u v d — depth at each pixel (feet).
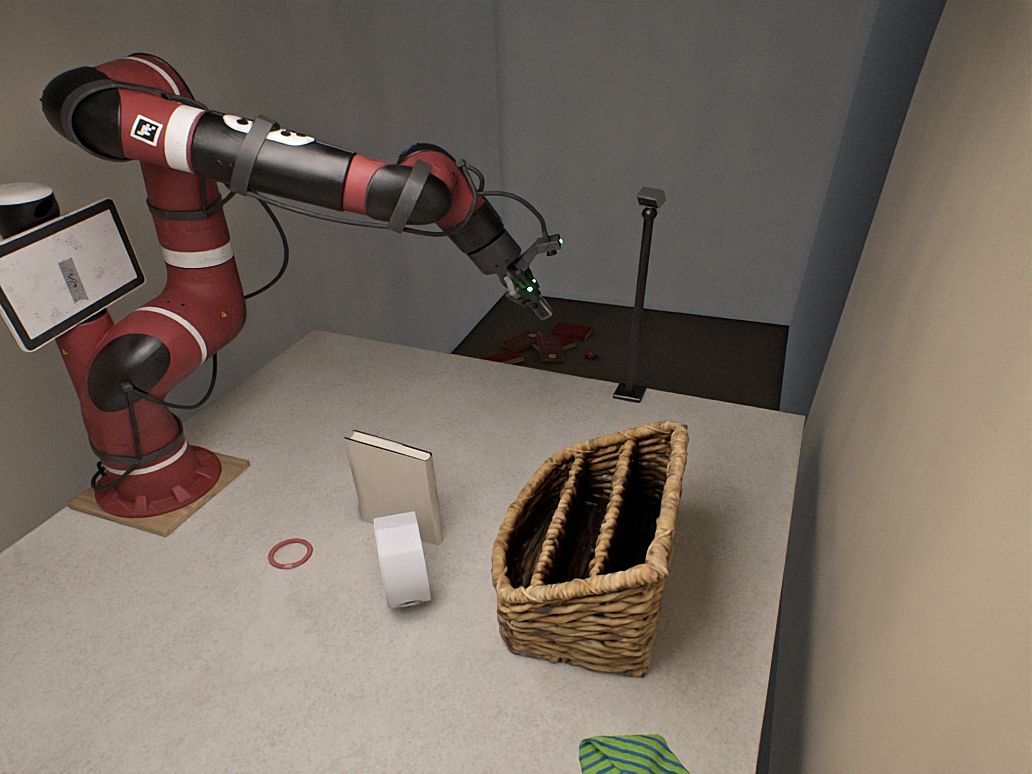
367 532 3.985
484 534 3.952
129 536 3.997
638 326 4.714
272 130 2.886
